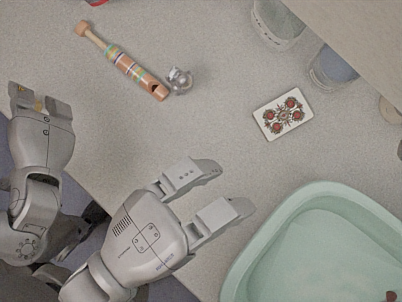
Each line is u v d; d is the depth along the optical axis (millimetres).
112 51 905
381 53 302
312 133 926
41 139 686
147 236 520
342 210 879
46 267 1071
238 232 920
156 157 925
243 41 932
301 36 932
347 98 928
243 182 923
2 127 1829
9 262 646
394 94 336
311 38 932
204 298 917
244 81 929
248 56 931
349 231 916
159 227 517
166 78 851
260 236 805
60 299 546
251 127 927
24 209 630
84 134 926
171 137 926
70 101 928
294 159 925
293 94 912
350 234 916
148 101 928
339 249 915
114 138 926
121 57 905
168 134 926
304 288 913
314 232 916
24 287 870
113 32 932
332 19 315
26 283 897
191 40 932
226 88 929
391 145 925
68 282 539
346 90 929
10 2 934
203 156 925
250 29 932
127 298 537
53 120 715
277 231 809
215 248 919
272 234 806
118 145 926
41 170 658
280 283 913
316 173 924
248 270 827
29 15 933
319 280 914
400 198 922
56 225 1216
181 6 934
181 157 925
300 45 931
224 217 528
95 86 929
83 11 934
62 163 696
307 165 924
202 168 571
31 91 742
